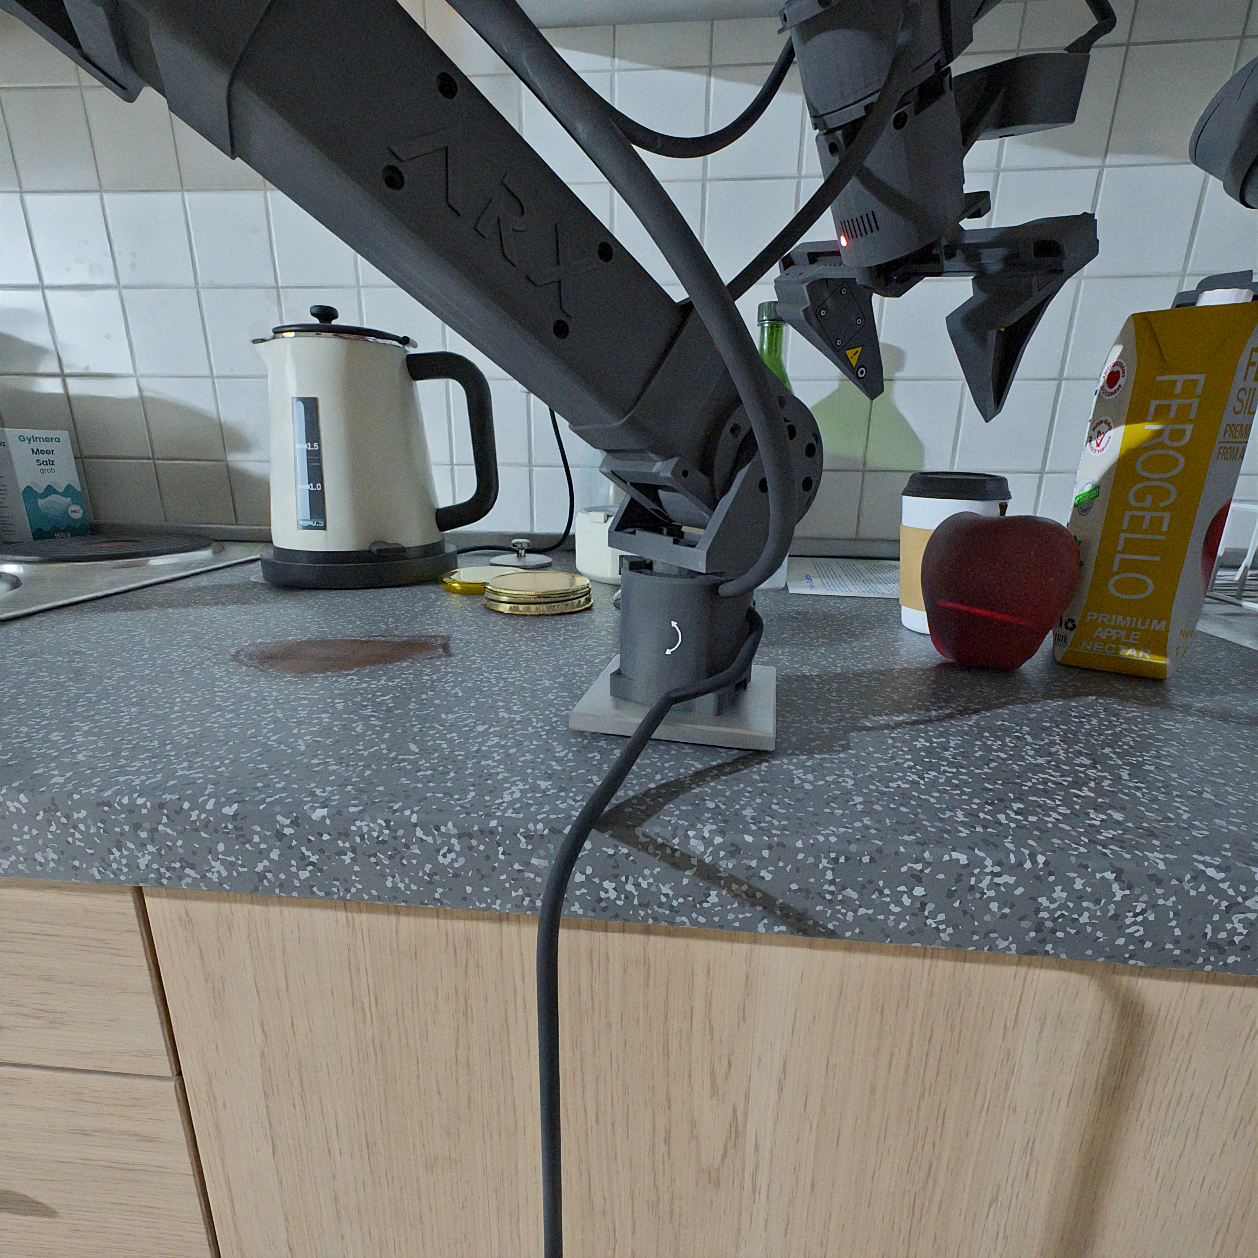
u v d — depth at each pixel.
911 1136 0.282
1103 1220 0.284
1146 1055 0.259
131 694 0.319
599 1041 0.285
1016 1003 0.258
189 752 0.259
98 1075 0.322
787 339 0.722
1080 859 0.199
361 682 0.339
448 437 0.787
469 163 0.185
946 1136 0.280
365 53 0.167
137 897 0.289
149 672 0.350
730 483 0.251
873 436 0.740
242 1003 0.299
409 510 0.586
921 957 0.257
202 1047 0.309
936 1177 0.287
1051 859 0.199
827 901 0.210
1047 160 0.655
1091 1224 0.285
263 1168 0.327
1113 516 0.345
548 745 0.269
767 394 0.121
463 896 0.223
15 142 0.745
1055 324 0.693
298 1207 0.333
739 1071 0.282
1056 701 0.325
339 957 0.286
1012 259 0.278
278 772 0.244
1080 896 0.200
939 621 0.372
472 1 0.117
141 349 0.795
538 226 0.199
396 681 0.341
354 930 0.281
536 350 0.213
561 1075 0.292
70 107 0.729
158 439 0.824
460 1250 0.330
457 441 0.788
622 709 0.278
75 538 0.714
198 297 0.771
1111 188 0.656
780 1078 0.280
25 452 0.756
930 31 0.254
